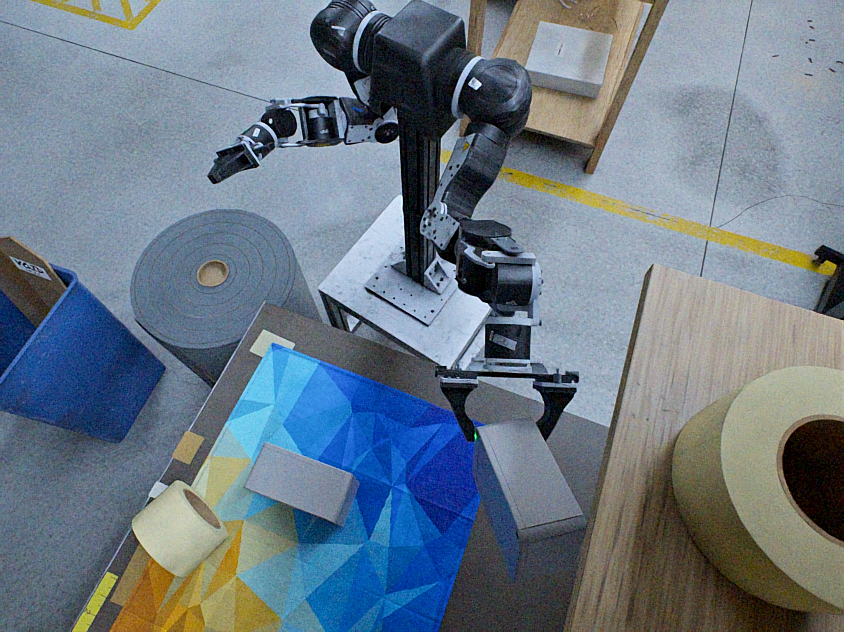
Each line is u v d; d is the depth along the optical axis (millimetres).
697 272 2056
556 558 551
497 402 923
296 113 2433
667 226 2152
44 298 1502
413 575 801
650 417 414
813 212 2182
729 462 329
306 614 779
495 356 618
